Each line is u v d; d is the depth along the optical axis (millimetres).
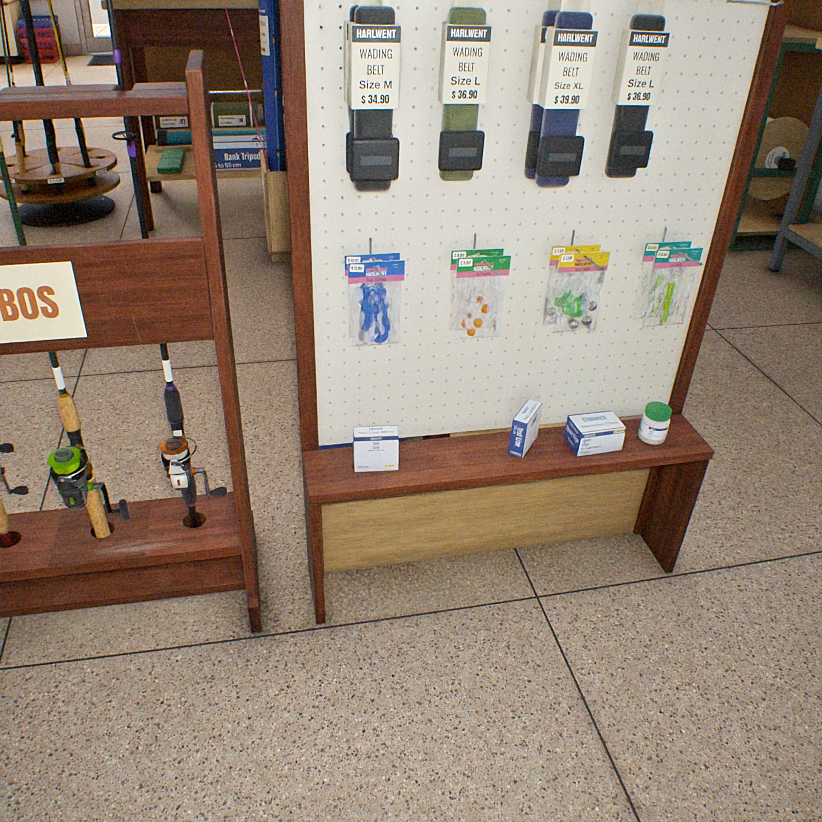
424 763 1166
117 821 1064
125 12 2566
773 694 1292
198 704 1236
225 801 1099
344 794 1118
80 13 6479
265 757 1163
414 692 1275
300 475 1753
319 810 1095
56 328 990
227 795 1107
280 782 1129
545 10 995
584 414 1348
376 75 917
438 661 1331
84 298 977
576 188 1152
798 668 1340
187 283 997
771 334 2464
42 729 1180
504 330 1270
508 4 982
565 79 968
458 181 1106
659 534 1543
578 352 1329
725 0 1036
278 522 1617
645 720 1243
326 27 951
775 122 2903
